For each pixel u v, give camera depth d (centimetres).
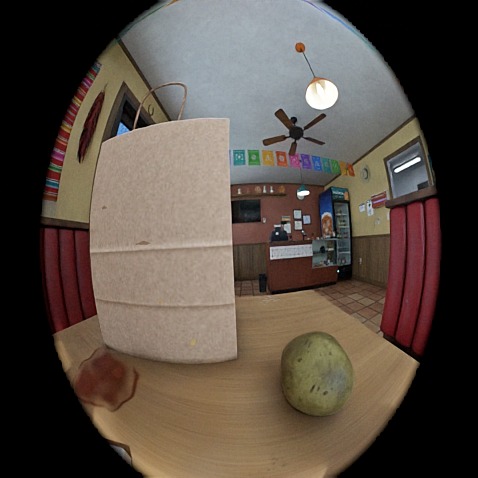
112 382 9.0
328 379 7.5
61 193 26.5
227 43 78.9
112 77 41.9
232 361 19.4
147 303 17.0
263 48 84.4
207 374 16.5
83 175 45.4
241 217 453.7
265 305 40.7
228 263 19.4
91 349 11.5
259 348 22.2
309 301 38.5
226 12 45.6
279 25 55.7
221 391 13.8
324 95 78.4
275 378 15.3
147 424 6.8
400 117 66.6
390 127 103.4
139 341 16.4
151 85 100.6
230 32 67.0
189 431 7.9
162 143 17.3
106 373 9.7
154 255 17.2
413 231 25.7
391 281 40.3
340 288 264.5
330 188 310.4
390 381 5.5
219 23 56.1
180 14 36.2
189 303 18.3
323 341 10.2
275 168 361.8
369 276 235.3
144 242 16.8
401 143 92.5
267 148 275.7
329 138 212.3
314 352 9.8
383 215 184.2
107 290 15.2
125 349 15.7
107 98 47.4
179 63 89.2
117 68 42.0
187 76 109.1
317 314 30.0
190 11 36.8
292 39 67.5
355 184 274.3
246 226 459.8
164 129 17.4
